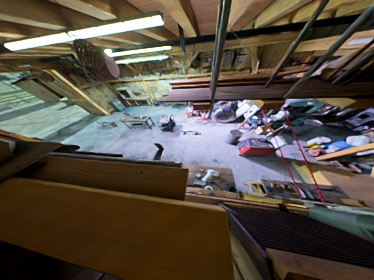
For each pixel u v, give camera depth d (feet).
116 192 0.753
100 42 7.456
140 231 0.520
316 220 1.206
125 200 0.645
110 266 0.436
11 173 0.865
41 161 1.128
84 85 15.985
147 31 5.448
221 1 2.084
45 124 19.569
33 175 1.035
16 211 0.645
